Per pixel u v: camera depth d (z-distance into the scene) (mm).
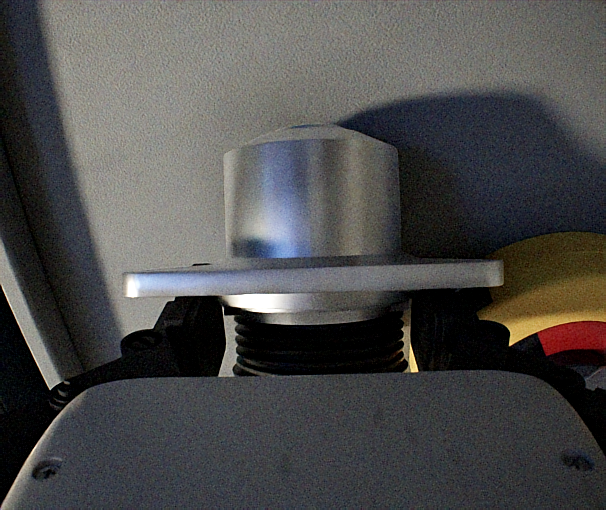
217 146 182
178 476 76
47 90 170
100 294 225
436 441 81
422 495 69
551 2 146
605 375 191
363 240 140
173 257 212
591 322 188
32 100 172
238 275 128
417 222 198
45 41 159
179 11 154
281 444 82
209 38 159
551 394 93
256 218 141
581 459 77
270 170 138
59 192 195
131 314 232
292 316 141
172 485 74
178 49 162
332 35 158
